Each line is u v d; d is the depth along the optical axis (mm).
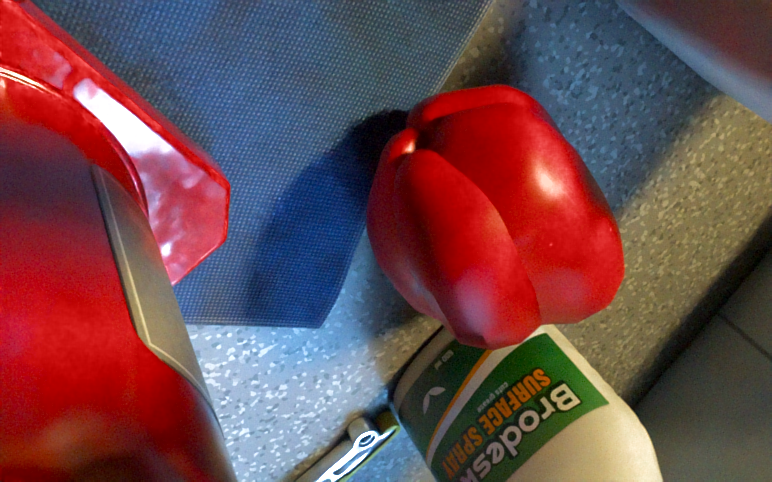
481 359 300
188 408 114
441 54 233
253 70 209
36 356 96
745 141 340
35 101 160
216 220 212
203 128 213
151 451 96
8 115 147
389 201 213
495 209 199
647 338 414
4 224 117
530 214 199
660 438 442
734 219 378
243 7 197
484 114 205
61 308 107
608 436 262
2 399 88
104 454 90
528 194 197
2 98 152
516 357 292
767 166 361
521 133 200
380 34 220
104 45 187
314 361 298
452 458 292
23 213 122
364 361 313
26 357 95
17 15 158
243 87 211
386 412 341
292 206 243
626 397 448
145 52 192
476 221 197
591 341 388
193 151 198
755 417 402
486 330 220
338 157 240
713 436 418
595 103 280
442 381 307
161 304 135
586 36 258
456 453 291
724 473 409
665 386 445
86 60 173
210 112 211
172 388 114
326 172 242
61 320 105
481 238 198
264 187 235
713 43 205
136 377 107
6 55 161
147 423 100
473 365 301
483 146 201
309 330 286
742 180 359
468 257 199
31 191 129
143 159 190
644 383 447
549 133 205
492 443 281
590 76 270
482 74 247
